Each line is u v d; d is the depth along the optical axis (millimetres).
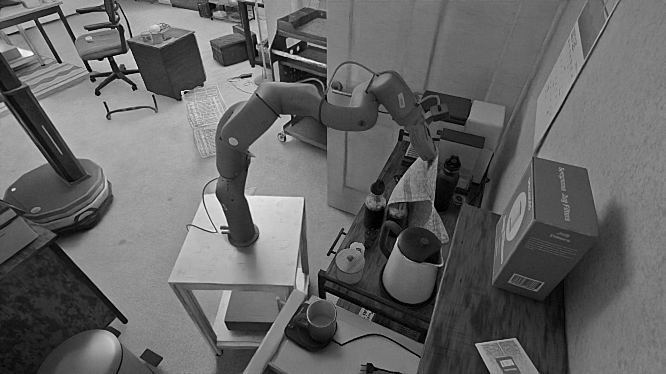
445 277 452
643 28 471
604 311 342
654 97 382
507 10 1261
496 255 464
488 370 370
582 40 753
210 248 1319
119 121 3217
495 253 472
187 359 1702
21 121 1914
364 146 1966
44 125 1959
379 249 1161
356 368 906
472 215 532
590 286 384
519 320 411
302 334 949
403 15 1426
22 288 1284
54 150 2053
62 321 1478
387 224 986
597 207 431
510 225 436
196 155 2867
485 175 1376
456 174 1170
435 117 878
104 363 1274
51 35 4721
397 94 823
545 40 1210
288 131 2858
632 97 435
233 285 1219
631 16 529
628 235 344
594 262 393
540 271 393
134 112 3334
